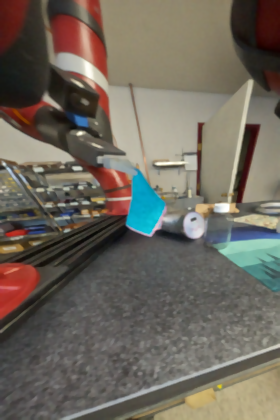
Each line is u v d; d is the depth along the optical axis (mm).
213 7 915
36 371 123
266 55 121
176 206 2203
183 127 1927
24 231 1817
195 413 585
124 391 107
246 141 3377
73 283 237
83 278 249
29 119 243
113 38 1065
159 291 207
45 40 122
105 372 119
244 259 276
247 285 208
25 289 161
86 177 2016
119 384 111
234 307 173
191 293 199
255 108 1990
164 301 189
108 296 204
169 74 1443
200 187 2485
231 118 1392
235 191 3381
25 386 113
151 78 1481
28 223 2209
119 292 210
